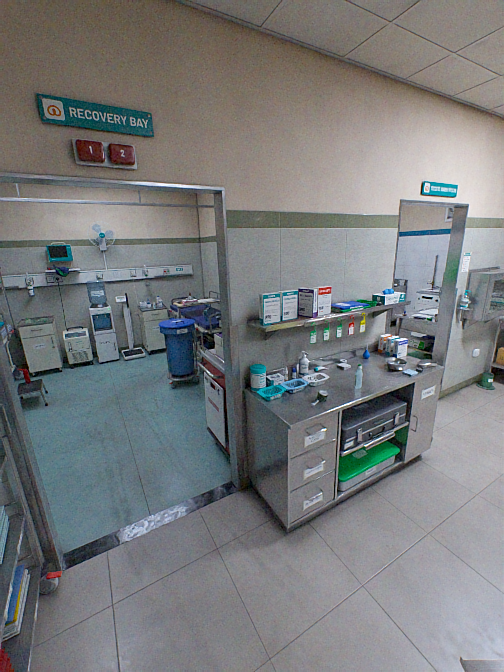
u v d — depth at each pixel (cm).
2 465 133.3
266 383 211.0
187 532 196.3
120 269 515.2
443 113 244.0
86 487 237.0
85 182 138.2
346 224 220.0
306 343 227.8
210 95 155.4
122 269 516.8
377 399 226.6
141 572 172.9
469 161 275.7
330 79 187.0
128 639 143.2
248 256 186.9
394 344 251.0
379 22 157.2
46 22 119.7
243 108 165.1
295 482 179.7
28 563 164.4
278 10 146.4
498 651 134.6
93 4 125.3
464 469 242.0
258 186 180.0
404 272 646.8
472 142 271.4
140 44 136.1
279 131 178.5
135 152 144.9
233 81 159.3
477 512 203.5
